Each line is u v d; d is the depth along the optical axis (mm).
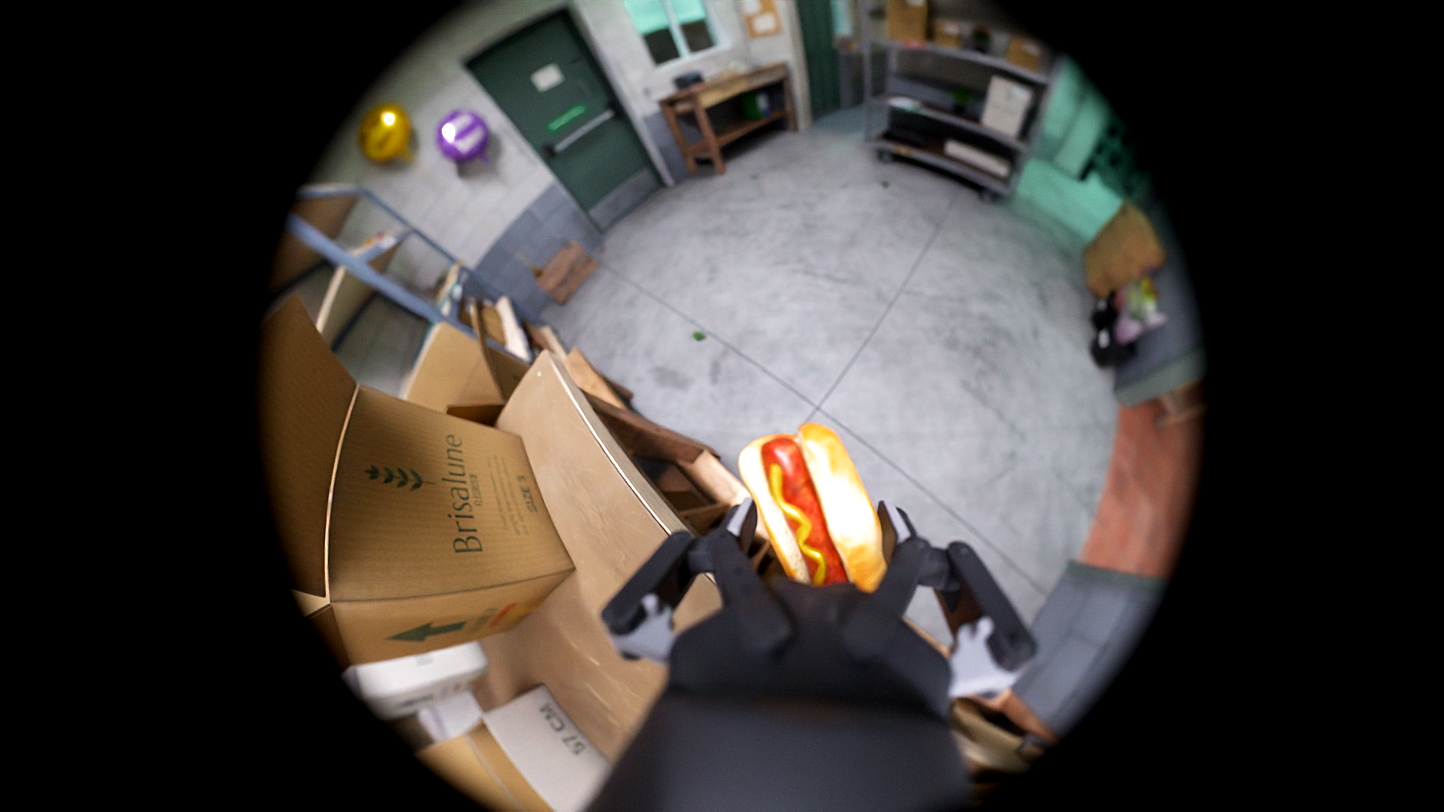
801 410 1115
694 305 1490
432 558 98
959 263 1103
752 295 1397
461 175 875
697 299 1501
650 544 212
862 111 2142
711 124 1954
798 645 51
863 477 950
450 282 785
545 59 703
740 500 849
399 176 516
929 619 654
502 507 199
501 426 337
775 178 1802
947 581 68
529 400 330
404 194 619
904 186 1417
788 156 1922
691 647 52
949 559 69
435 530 115
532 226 1563
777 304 1332
